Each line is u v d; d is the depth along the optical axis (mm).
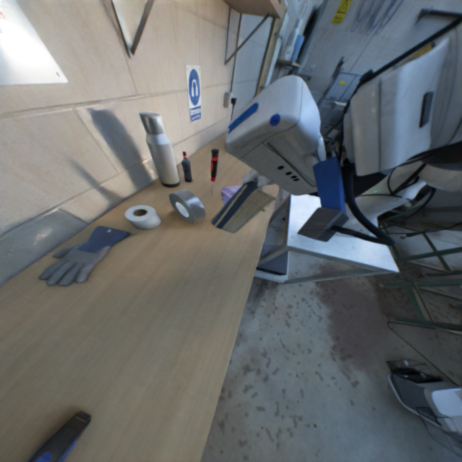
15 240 324
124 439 217
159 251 422
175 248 434
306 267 1404
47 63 257
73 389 242
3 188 276
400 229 1933
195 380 264
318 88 5152
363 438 772
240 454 700
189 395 252
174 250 429
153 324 310
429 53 70
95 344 280
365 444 760
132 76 391
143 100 449
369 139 84
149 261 399
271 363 925
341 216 127
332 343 1030
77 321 300
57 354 266
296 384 876
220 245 458
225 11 598
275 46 1247
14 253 332
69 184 370
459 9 3410
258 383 861
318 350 995
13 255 332
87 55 299
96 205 461
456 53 74
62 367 257
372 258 510
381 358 1005
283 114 102
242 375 876
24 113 260
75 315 306
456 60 74
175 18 427
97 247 383
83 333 289
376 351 1028
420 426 821
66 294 328
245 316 1079
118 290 345
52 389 240
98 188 442
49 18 241
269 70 1379
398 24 3763
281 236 1625
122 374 259
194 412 241
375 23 3832
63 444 186
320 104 4260
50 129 297
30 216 329
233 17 660
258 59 1160
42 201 336
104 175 441
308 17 2292
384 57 4243
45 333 283
